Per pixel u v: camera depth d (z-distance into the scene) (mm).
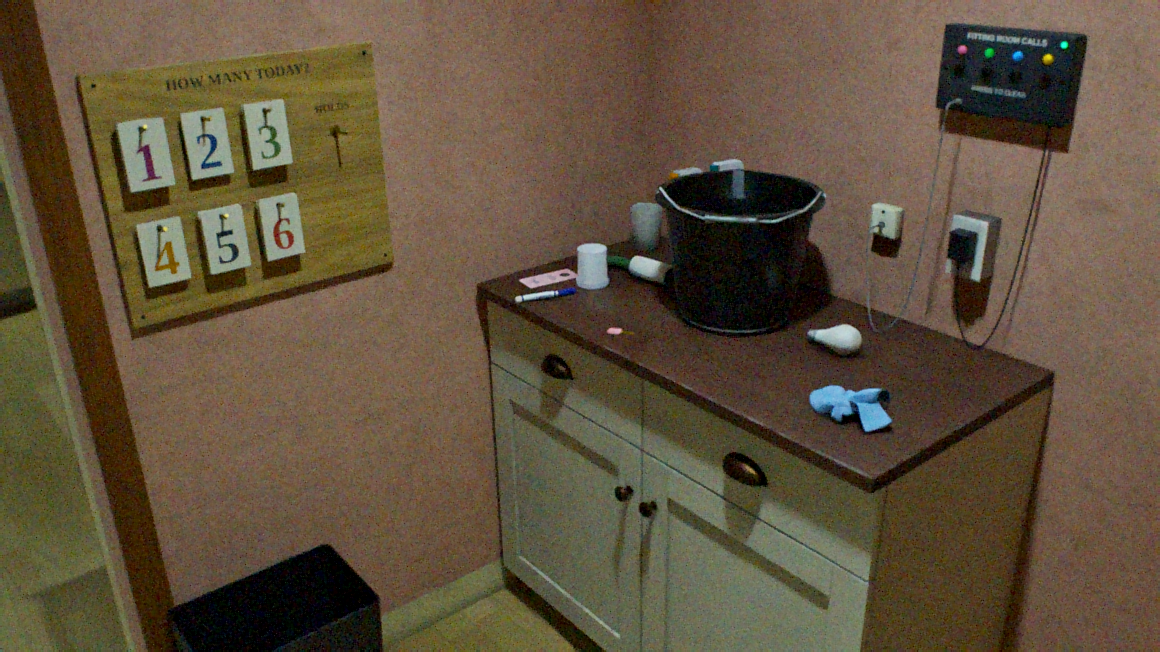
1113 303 1652
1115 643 1816
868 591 1561
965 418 1613
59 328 1757
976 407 1646
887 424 1578
